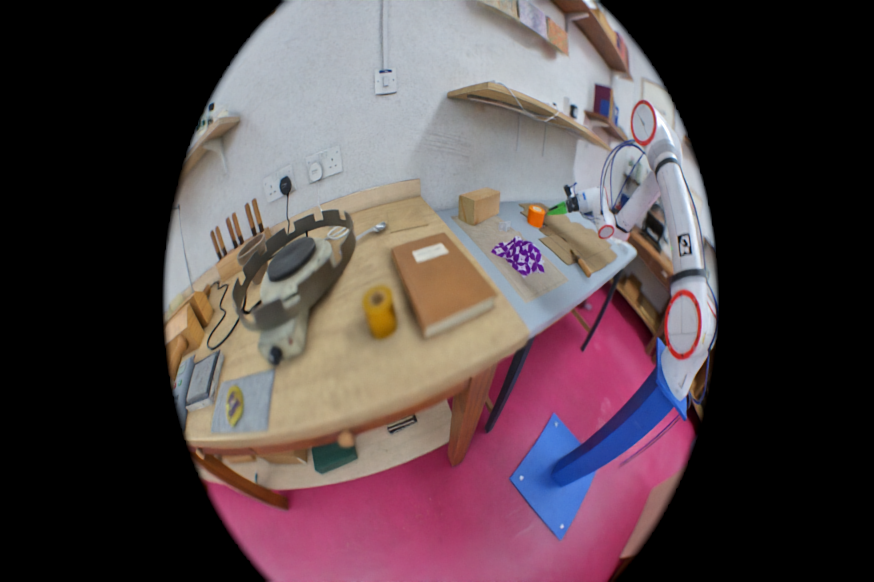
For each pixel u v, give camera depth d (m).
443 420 0.860
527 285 0.520
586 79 0.688
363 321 0.325
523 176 0.959
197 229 0.307
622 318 1.505
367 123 0.563
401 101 0.567
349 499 0.714
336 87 0.438
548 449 0.868
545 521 0.609
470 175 0.846
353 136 0.566
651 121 0.162
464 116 0.684
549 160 0.963
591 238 0.778
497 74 0.609
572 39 0.507
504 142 0.812
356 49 0.387
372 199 0.693
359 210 0.691
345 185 0.647
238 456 0.461
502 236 0.703
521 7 0.359
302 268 0.324
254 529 0.359
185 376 0.126
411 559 0.551
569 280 0.542
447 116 0.662
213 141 0.204
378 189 0.683
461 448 0.688
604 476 0.665
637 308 1.281
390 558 0.543
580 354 1.284
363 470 0.683
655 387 0.268
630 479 0.565
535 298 0.485
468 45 0.504
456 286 0.343
